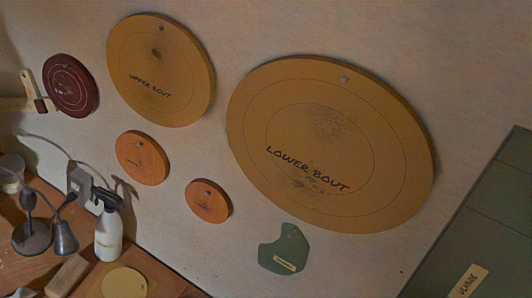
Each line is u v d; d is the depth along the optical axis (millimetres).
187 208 1440
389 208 1000
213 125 1235
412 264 1060
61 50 1476
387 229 1022
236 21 1063
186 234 1496
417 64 875
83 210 1777
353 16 907
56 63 1484
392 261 1088
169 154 1384
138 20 1207
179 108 1239
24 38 1565
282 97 1047
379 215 1020
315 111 1014
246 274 1408
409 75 892
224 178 1293
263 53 1057
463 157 897
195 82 1176
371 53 917
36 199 1560
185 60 1168
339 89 964
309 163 1072
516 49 775
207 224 1416
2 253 1651
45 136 1745
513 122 823
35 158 1857
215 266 1478
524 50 769
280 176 1133
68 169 1748
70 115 1541
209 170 1314
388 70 911
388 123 932
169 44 1178
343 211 1068
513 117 819
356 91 945
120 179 1581
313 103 1009
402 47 878
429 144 909
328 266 1207
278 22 1004
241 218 1320
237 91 1111
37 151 1825
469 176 905
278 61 1019
